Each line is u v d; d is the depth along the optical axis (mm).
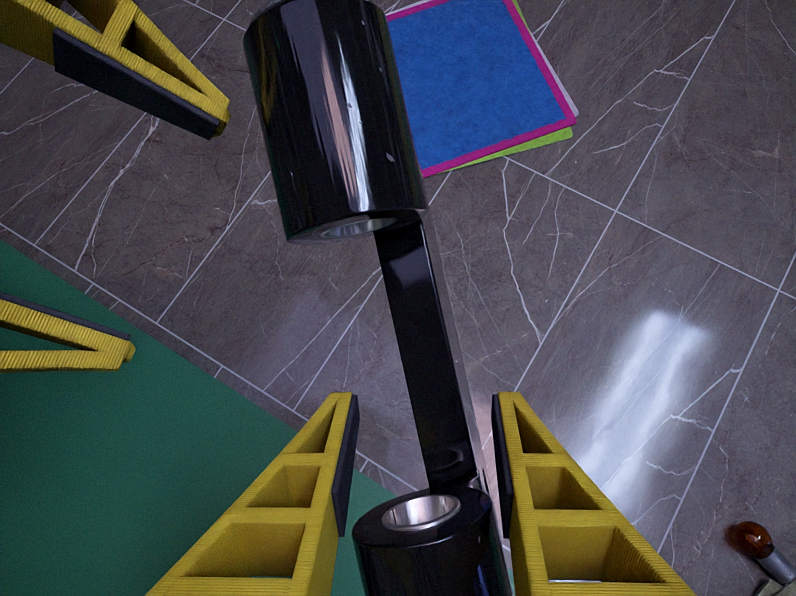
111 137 544
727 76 528
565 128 518
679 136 512
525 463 89
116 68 85
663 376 450
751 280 469
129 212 519
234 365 471
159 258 504
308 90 85
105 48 83
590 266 480
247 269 496
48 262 508
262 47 87
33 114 557
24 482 453
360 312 479
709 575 407
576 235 489
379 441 447
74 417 466
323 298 484
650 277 475
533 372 456
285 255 498
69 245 512
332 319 478
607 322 465
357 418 107
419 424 110
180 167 530
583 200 499
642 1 558
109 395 470
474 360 462
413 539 87
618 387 449
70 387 474
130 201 522
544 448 93
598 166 508
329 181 85
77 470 453
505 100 527
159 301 491
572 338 463
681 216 489
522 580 76
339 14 85
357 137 85
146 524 438
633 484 427
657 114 520
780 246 477
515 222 496
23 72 572
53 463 456
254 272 495
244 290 490
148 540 435
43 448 460
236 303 487
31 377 478
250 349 474
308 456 92
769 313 460
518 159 514
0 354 72
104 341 79
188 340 480
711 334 458
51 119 554
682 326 461
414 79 539
